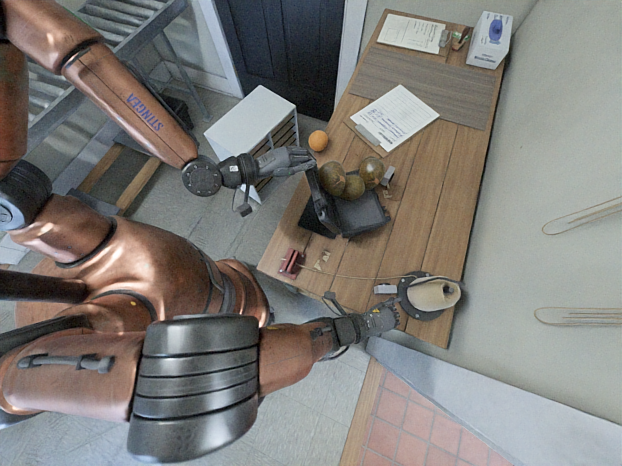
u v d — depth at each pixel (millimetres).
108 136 1855
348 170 793
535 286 453
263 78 1810
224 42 1642
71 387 186
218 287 687
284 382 219
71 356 194
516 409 379
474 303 610
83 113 1664
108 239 515
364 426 1254
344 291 658
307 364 245
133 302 453
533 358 404
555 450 309
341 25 1285
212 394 152
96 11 1352
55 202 458
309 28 1368
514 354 442
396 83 920
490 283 580
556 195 487
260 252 1599
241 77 1887
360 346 1389
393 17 1055
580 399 319
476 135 830
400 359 868
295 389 1323
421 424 1255
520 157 655
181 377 150
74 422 1294
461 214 729
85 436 1271
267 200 1733
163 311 491
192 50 1836
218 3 1437
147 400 148
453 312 634
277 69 1690
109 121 1823
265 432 1259
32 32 253
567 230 407
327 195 659
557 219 420
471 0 1010
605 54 502
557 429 315
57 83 1482
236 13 1454
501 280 547
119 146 1776
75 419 1299
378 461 1206
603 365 309
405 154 809
